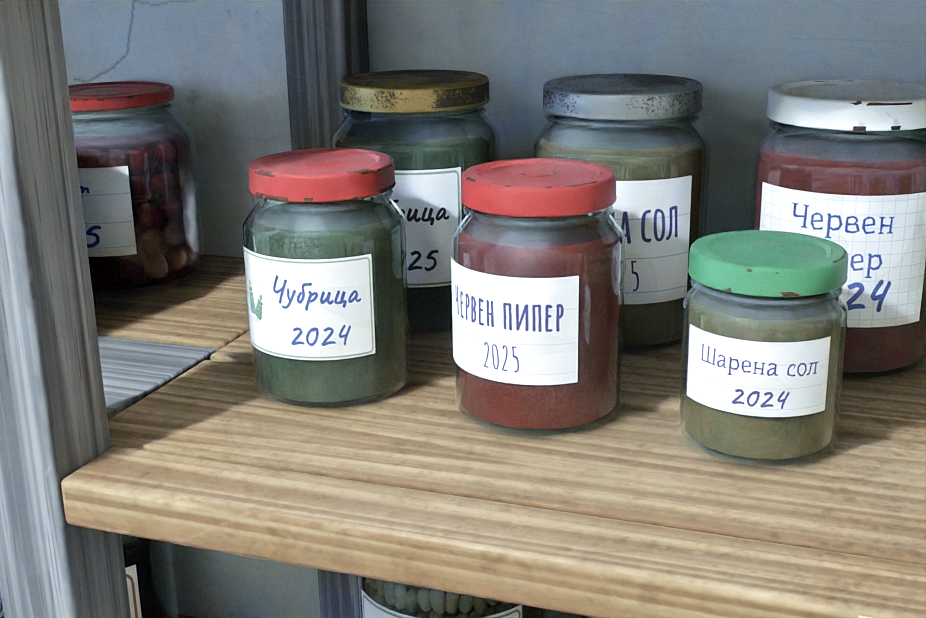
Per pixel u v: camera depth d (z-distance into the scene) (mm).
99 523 493
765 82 689
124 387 594
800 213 569
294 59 726
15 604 524
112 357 636
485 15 734
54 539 504
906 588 402
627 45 710
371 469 499
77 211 492
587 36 716
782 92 579
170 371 614
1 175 457
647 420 543
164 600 871
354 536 451
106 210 719
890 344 581
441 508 463
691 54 699
